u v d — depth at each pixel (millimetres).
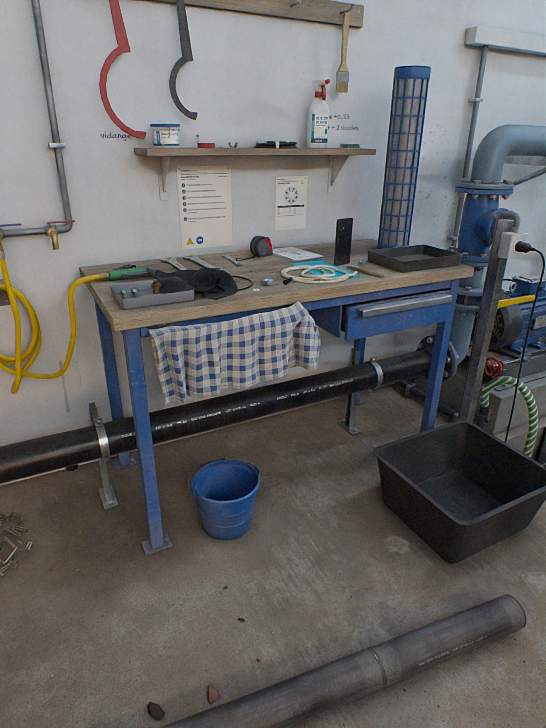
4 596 1419
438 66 2066
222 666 1239
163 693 1175
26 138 1491
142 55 1549
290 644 1296
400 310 1621
